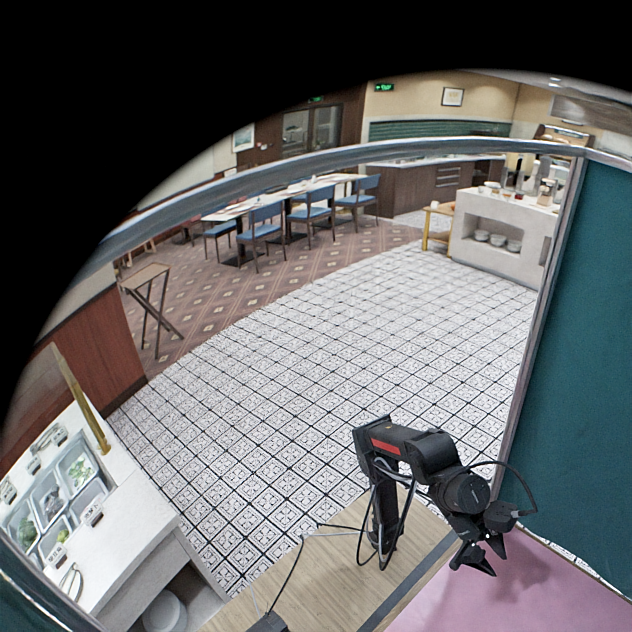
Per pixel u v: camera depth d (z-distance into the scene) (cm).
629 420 83.2
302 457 237.4
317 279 350.1
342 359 285.0
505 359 304.0
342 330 304.1
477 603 114.3
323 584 119.2
